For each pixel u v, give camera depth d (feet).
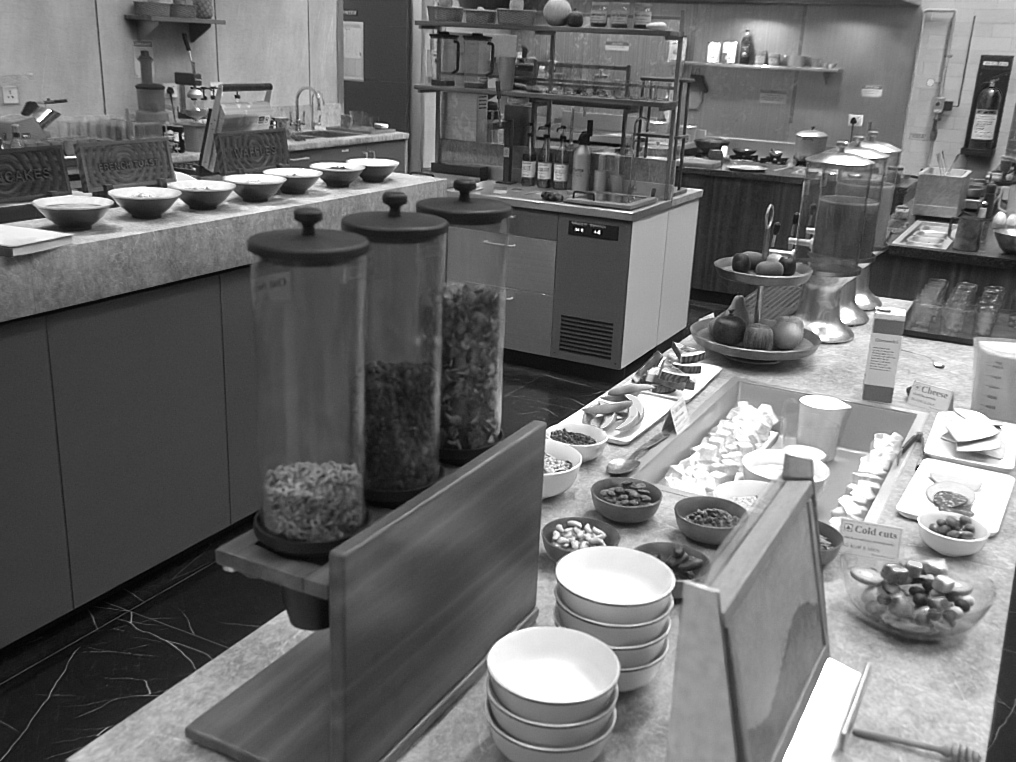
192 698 4.222
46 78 18.696
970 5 26.954
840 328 9.784
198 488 11.107
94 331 9.508
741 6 29.496
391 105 29.440
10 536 9.126
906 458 7.033
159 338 10.219
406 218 3.753
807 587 3.678
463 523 4.040
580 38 31.904
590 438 6.777
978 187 18.725
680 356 8.309
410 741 3.948
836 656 4.718
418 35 28.656
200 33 21.277
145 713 4.122
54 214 9.405
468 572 4.159
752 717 3.072
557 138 32.486
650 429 7.357
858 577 4.993
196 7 20.647
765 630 3.223
